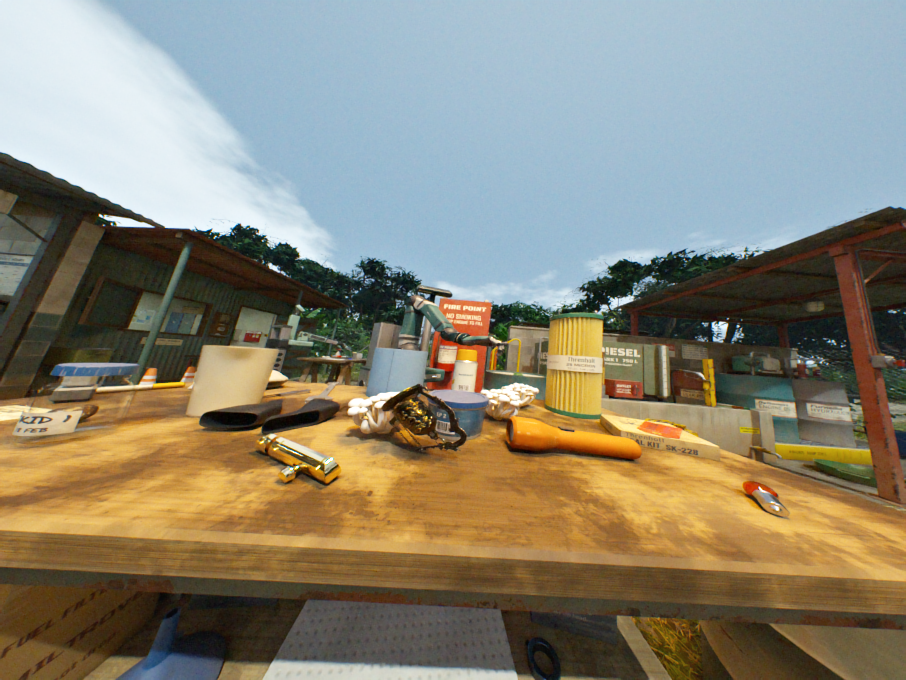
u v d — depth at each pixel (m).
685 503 0.206
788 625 0.357
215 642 0.353
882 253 1.646
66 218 2.085
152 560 0.130
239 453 0.234
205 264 3.105
